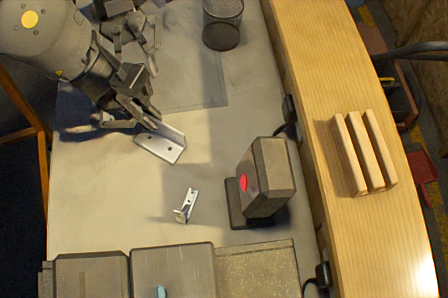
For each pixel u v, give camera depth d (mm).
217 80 731
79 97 719
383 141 464
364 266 423
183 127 688
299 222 611
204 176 647
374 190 449
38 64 475
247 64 749
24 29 390
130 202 627
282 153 495
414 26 1749
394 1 1921
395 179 441
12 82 1201
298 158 661
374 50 1669
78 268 373
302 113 518
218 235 603
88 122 694
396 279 414
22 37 394
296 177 645
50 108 1769
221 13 812
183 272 372
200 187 639
